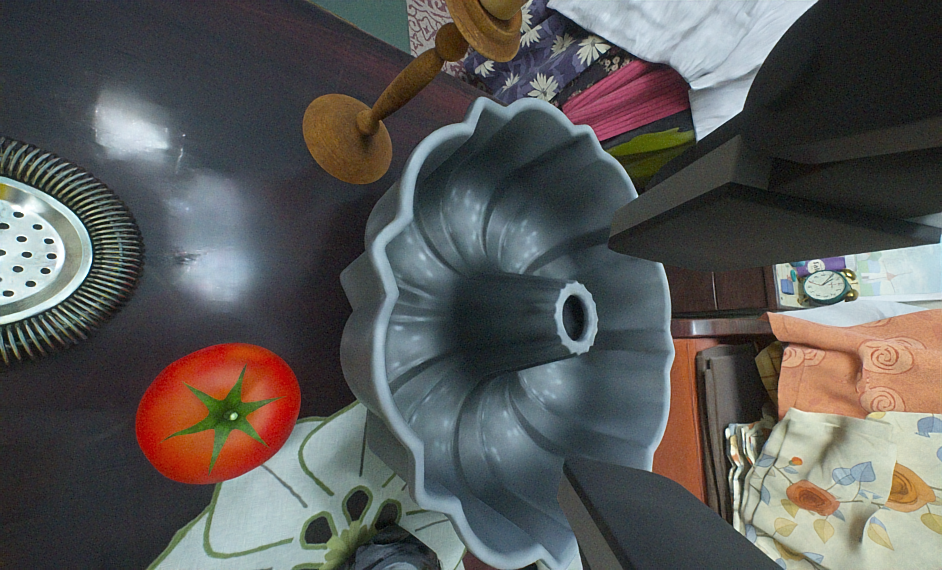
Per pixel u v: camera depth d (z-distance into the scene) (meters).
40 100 0.174
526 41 0.874
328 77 0.258
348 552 0.229
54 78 0.177
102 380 0.174
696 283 1.212
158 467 0.157
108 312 0.167
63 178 0.168
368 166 0.259
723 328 0.984
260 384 0.172
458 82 0.332
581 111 0.802
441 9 1.141
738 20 0.602
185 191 0.200
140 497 0.177
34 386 0.162
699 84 0.658
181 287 0.195
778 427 0.799
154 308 0.187
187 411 0.156
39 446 0.161
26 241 0.163
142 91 0.195
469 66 1.015
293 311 0.226
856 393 0.745
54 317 0.165
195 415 0.158
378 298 0.175
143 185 0.190
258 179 0.223
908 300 1.145
